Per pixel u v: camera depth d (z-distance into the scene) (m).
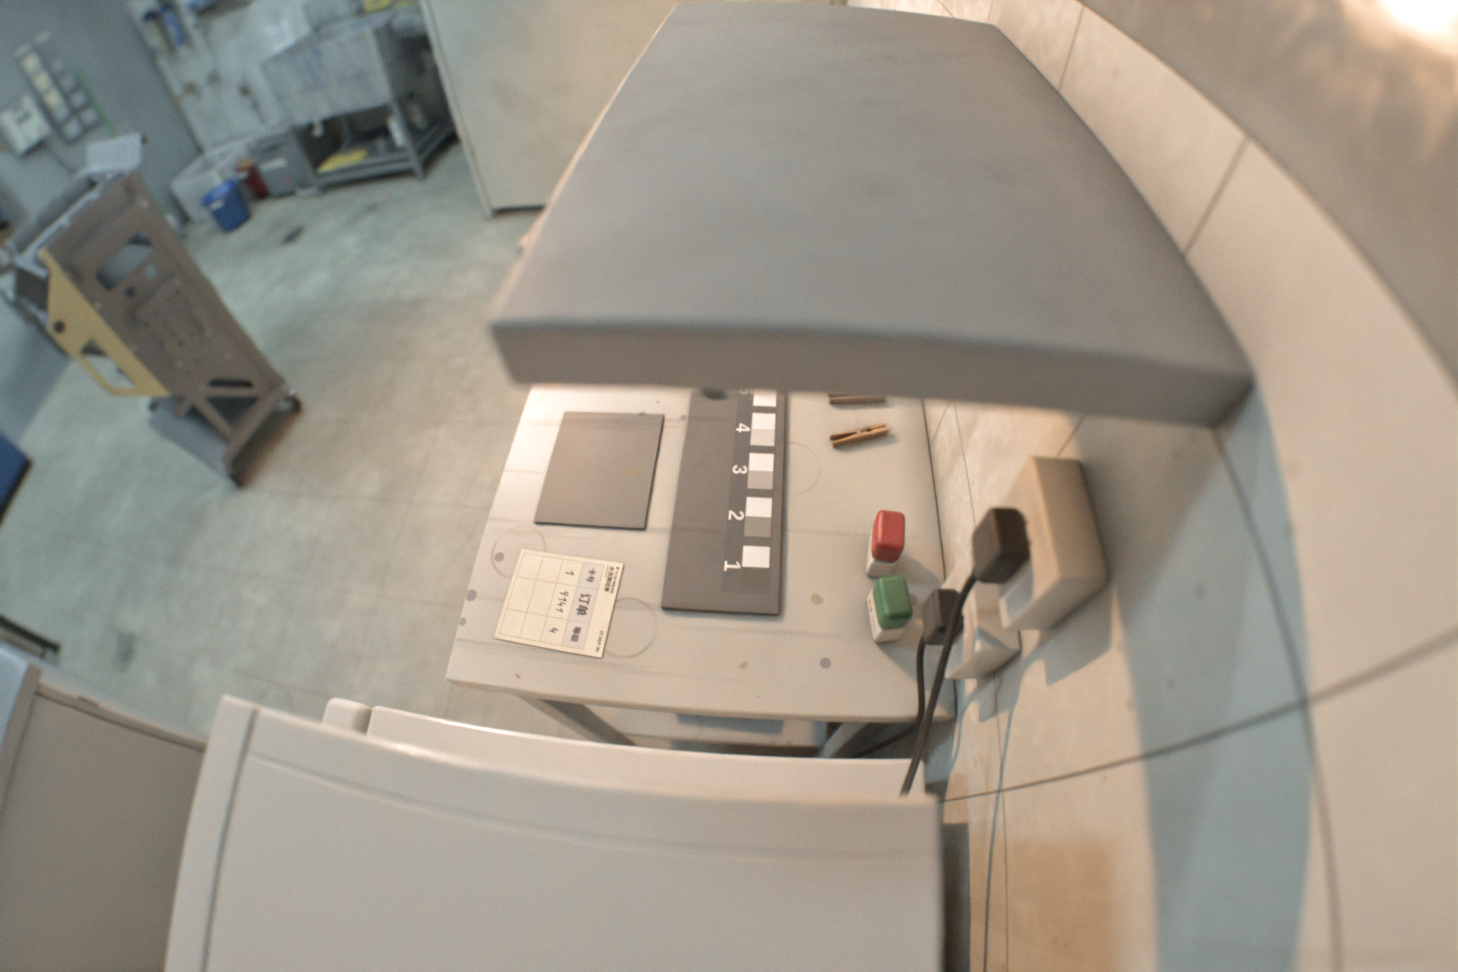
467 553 1.497
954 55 0.358
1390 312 0.117
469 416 1.754
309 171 2.526
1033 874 0.325
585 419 0.718
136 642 1.283
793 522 0.644
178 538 1.494
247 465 1.658
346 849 0.191
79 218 0.838
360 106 2.251
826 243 0.214
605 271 0.205
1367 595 0.126
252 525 1.530
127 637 1.288
